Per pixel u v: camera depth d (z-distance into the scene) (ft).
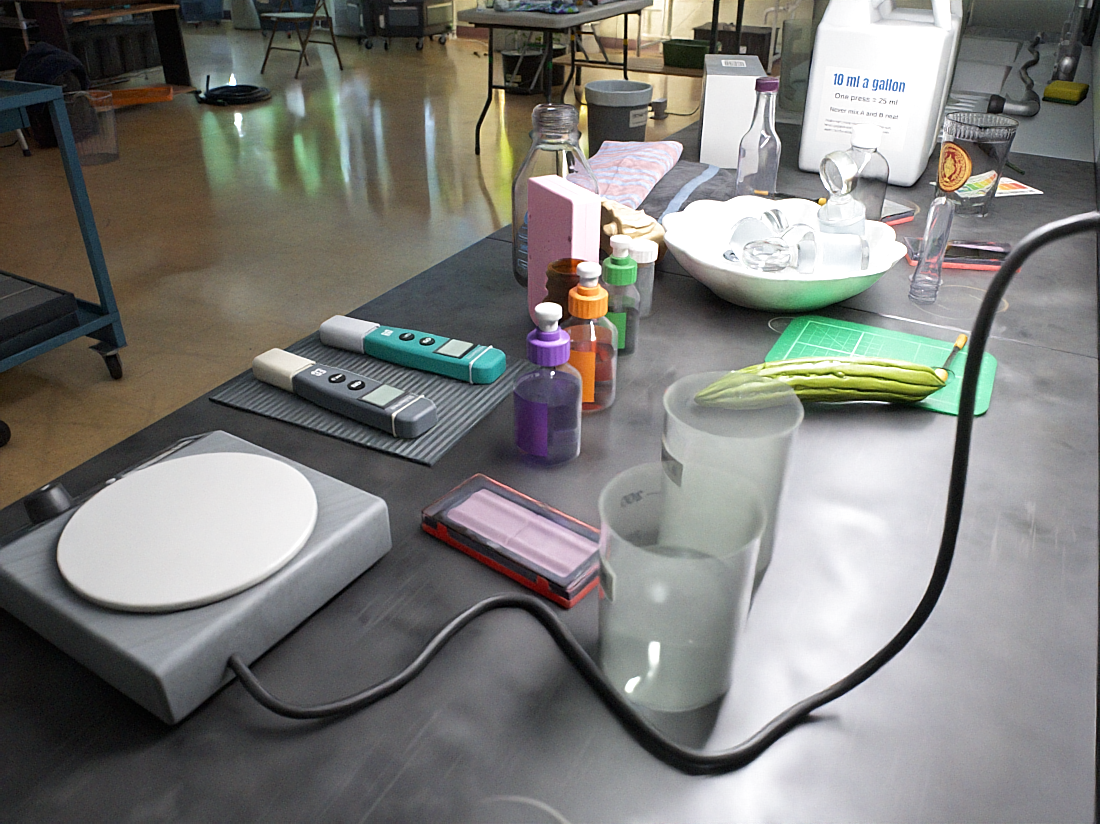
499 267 3.082
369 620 1.590
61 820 1.234
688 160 4.331
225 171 14.925
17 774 1.298
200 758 1.330
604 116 14.170
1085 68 6.981
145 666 1.303
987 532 1.815
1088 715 1.404
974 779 1.303
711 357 2.495
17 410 8.015
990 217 3.611
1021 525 1.836
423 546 1.771
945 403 2.260
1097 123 4.909
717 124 4.110
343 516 1.618
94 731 1.370
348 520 1.609
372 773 1.312
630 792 1.287
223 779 1.299
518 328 2.653
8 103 6.763
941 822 1.241
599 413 2.225
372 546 1.663
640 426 2.172
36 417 7.909
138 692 1.354
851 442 2.113
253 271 10.971
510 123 18.037
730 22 24.909
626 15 16.639
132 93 18.605
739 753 1.317
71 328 7.925
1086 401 2.291
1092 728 1.382
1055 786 1.290
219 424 2.171
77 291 10.425
